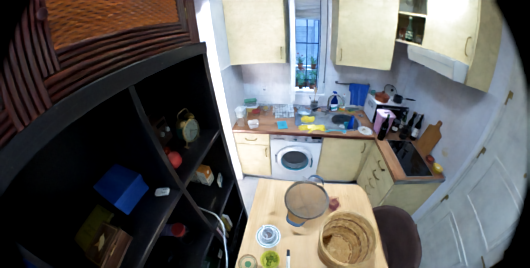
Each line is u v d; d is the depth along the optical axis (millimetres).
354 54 1334
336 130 1619
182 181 495
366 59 1330
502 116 372
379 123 1473
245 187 2244
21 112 72
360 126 1666
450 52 633
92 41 169
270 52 1500
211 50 1325
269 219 815
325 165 1911
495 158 424
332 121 1953
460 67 528
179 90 643
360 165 1811
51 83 115
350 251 615
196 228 698
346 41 1283
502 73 319
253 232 760
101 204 401
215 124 717
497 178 382
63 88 138
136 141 371
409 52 989
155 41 315
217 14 1234
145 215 387
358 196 860
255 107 2069
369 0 999
